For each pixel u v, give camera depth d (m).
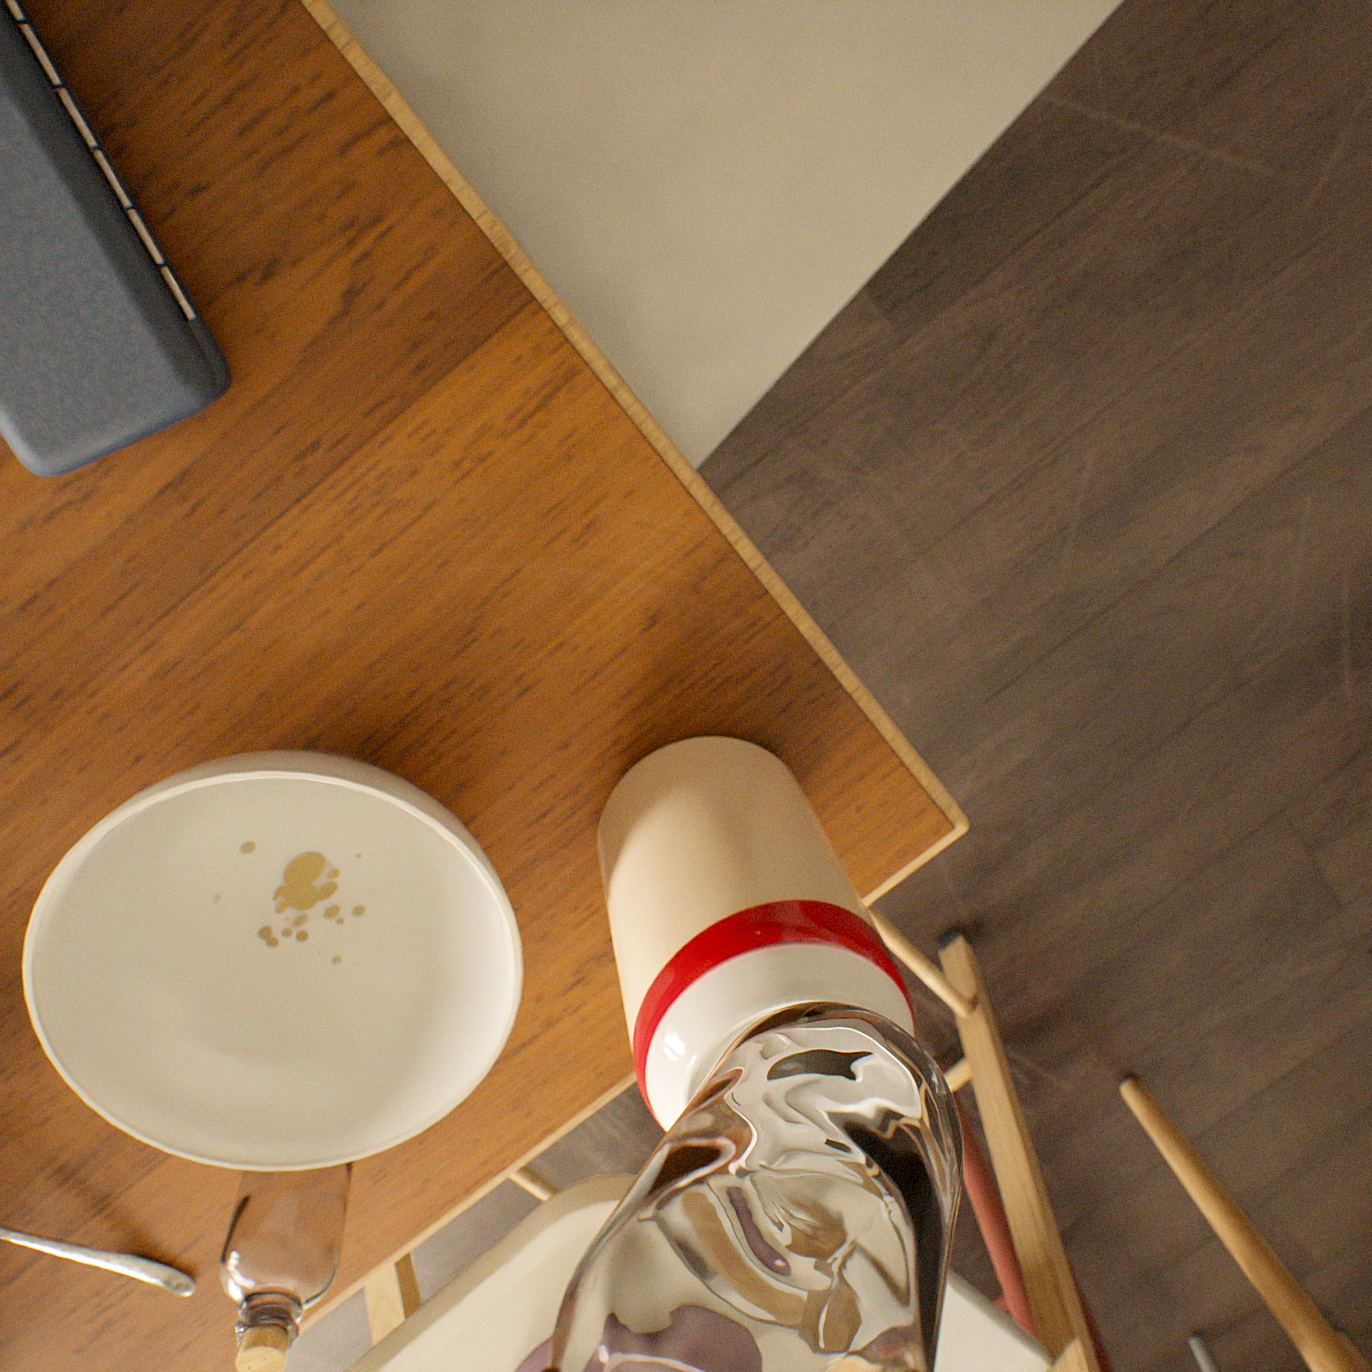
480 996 0.403
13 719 0.382
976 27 0.481
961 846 1.364
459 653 0.399
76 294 0.307
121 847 0.372
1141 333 1.174
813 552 1.200
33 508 0.359
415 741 0.408
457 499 0.380
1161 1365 1.771
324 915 0.415
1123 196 1.121
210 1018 0.411
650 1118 1.434
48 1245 0.447
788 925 0.307
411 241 0.350
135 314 0.311
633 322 0.500
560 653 0.405
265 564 0.377
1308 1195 1.686
